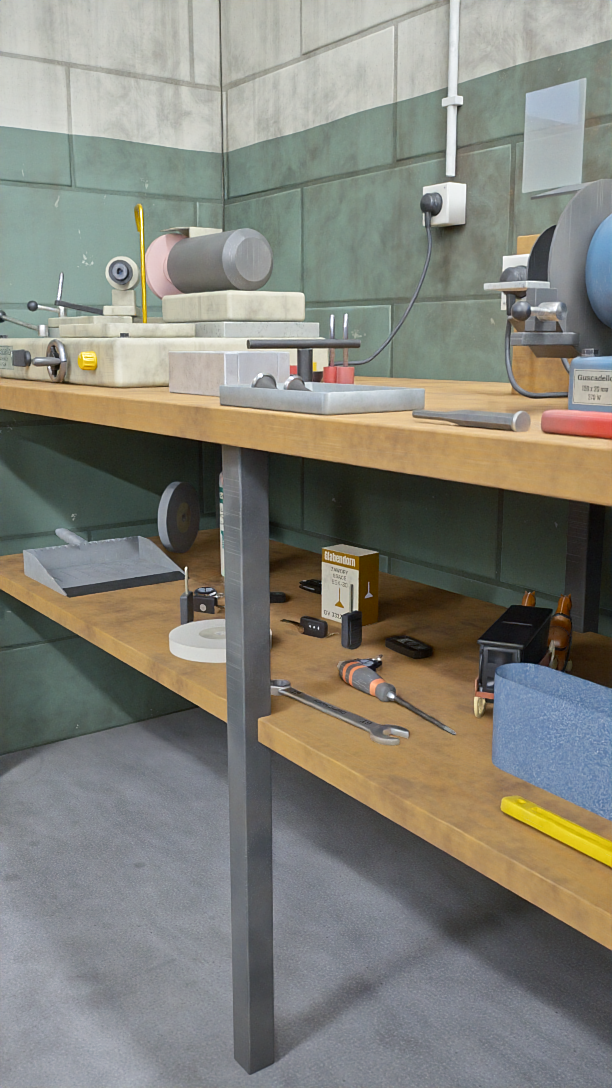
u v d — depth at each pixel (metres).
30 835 1.879
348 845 1.839
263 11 2.122
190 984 1.443
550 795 0.976
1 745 2.235
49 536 2.222
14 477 2.153
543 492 0.712
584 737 0.938
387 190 1.870
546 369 1.255
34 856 1.803
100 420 1.321
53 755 2.241
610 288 0.894
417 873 1.742
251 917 1.221
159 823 1.925
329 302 2.057
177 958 1.504
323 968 1.479
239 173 2.268
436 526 1.871
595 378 0.899
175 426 1.152
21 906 1.643
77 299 2.170
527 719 0.995
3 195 2.043
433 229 1.784
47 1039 1.330
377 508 2.007
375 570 1.552
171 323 1.729
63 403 1.417
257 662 1.163
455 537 1.833
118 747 2.285
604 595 1.570
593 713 0.926
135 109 2.177
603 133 1.471
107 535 2.305
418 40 1.757
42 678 2.267
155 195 2.239
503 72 1.610
